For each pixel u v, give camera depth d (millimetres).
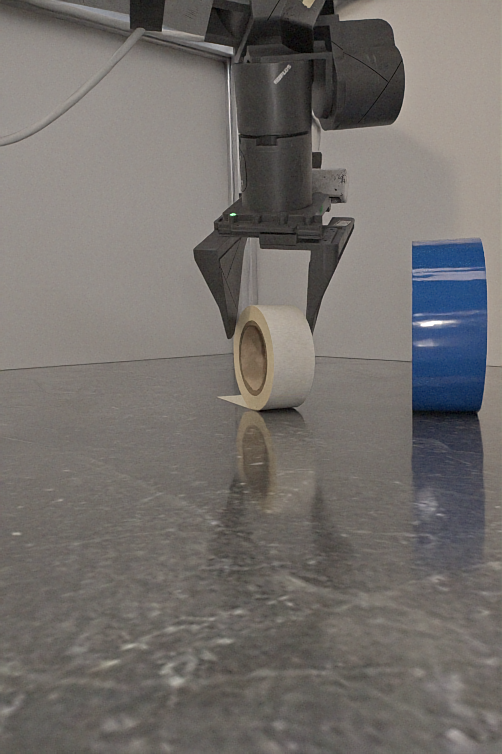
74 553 204
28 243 1008
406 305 934
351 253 1019
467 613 156
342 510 241
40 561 198
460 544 202
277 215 459
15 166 988
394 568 185
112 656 141
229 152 1214
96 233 1075
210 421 453
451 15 830
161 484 286
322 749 109
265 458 331
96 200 1071
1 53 964
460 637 145
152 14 434
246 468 311
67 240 1046
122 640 148
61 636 151
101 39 1057
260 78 422
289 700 123
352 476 290
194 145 1178
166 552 203
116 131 1084
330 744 110
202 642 146
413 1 878
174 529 224
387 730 113
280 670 134
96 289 1082
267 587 174
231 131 1208
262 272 1224
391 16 912
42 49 1000
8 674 135
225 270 487
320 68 443
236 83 439
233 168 1217
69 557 201
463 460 315
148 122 1119
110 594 173
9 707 123
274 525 226
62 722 118
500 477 281
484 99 800
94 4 431
